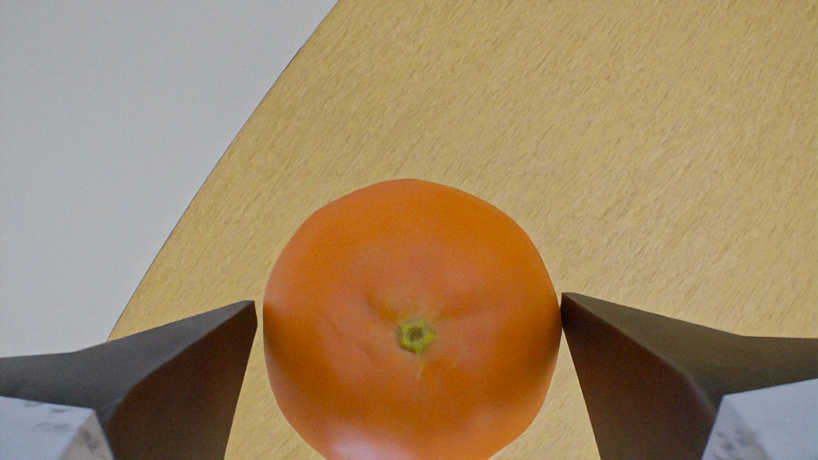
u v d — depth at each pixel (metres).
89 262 0.278
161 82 0.242
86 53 0.192
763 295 0.250
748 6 0.259
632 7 0.276
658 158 0.269
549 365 0.097
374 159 0.305
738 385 0.052
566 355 0.274
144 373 0.061
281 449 0.307
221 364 0.088
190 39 0.240
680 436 0.055
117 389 0.056
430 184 0.104
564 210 0.279
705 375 0.054
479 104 0.293
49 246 0.242
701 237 0.261
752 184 0.255
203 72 0.264
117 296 0.323
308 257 0.097
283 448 0.306
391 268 0.091
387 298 0.090
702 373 0.055
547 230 0.280
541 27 0.288
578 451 0.268
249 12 0.261
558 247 0.278
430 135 0.299
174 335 0.080
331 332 0.090
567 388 0.272
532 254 0.102
